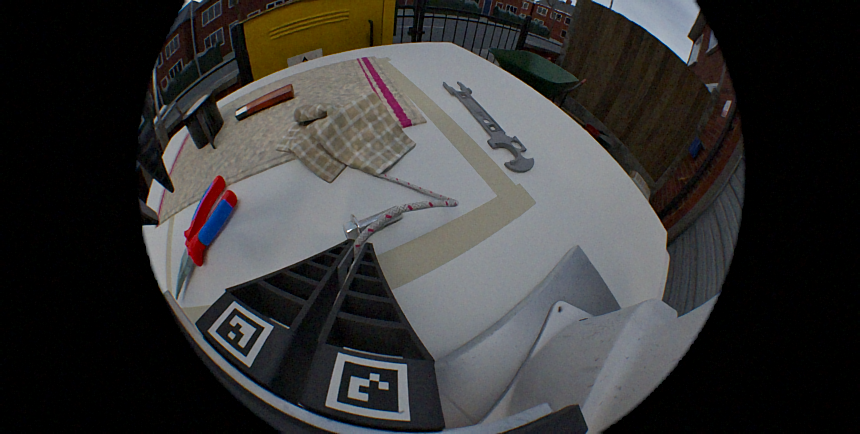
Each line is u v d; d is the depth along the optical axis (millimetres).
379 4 549
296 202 159
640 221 203
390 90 310
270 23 349
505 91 386
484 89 372
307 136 194
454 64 452
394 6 586
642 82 1176
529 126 307
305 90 293
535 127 309
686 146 811
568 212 200
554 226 185
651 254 159
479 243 165
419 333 109
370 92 206
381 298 60
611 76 1532
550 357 68
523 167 229
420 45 551
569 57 1945
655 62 901
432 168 215
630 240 177
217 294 63
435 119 275
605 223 194
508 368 81
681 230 634
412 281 136
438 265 148
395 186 192
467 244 163
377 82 327
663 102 998
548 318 105
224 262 90
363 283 70
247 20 270
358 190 182
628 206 222
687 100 655
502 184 213
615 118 1691
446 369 81
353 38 607
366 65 382
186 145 146
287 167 183
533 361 77
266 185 162
